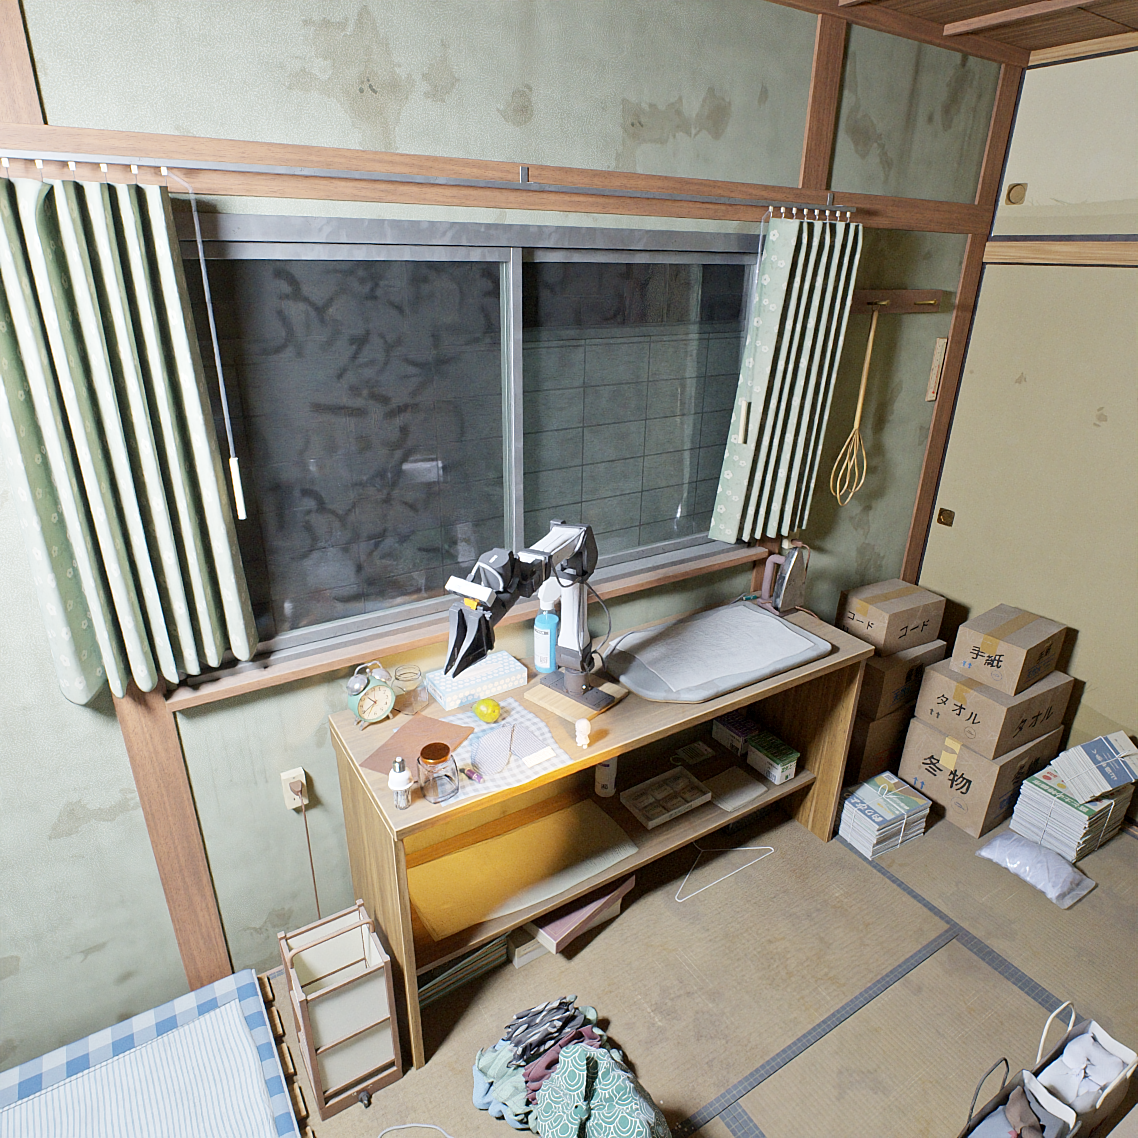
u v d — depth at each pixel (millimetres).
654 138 1759
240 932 1887
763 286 2004
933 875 2320
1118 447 2336
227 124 1308
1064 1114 1363
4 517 1327
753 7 1781
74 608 1389
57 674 1440
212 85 1278
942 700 2497
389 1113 1649
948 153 2313
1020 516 2637
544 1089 1397
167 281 1240
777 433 2193
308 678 1752
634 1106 1316
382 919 1714
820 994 1936
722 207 1912
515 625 2027
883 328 2425
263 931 1924
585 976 1977
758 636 2130
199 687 1599
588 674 1844
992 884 2288
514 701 1858
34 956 1623
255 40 1288
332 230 1453
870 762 2656
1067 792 2389
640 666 1966
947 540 2892
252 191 1351
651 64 1692
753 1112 1663
